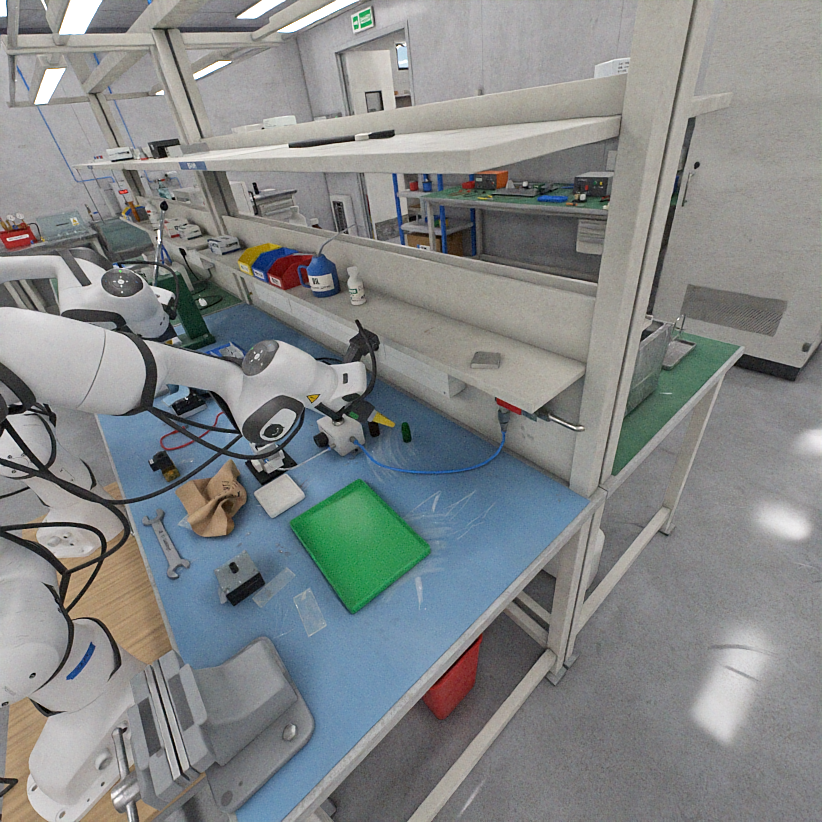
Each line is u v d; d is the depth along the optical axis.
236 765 0.514
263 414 0.674
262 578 0.721
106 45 1.343
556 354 0.718
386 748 1.164
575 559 0.918
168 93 1.549
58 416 2.890
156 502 0.932
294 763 0.520
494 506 0.815
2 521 2.092
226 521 0.824
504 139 0.393
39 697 0.600
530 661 1.302
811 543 1.514
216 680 0.527
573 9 2.777
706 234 2.262
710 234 2.249
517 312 0.748
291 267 1.162
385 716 0.552
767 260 2.115
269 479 0.944
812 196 1.892
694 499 1.728
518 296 0.730
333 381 0.738
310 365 0.697
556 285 0.721
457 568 0.714
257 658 0.560
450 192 3.582
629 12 2.565
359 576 0.720
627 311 0.599
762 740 1.088
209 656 0.640
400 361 1.034
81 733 0.653
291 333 1.618
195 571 0.770
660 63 0.432
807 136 1.822
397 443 1.004
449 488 0.867
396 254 0.947
